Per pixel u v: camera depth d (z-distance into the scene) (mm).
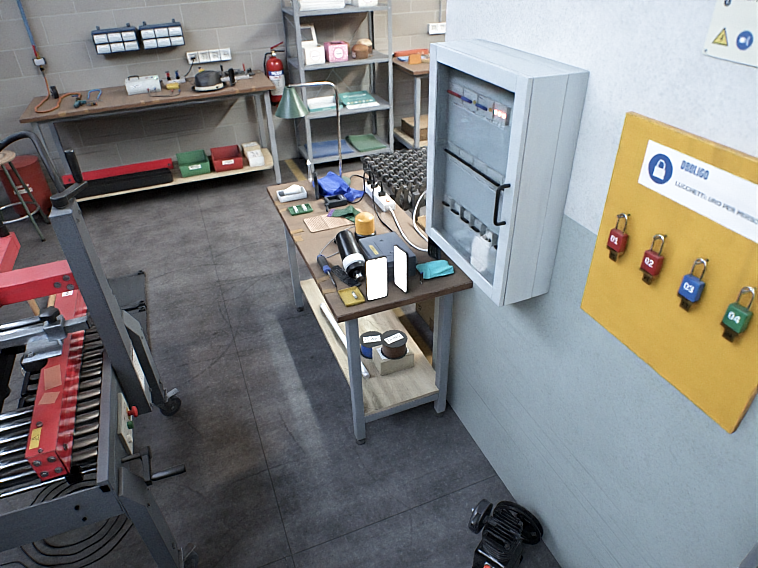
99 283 1504
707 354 987
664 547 1247
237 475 2086
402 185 2709
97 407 1543
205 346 2745
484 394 2011
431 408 2363
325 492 2017
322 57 4200
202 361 2649
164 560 1563
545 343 1536
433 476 2067
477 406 2098
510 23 1333
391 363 2268
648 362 1139
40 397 1411
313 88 4714
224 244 3639
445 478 2059
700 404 1029
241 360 2651
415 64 4440
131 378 1716
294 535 1872
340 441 2219
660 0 918
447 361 2133
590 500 1502
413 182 2759
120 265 3438
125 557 1805
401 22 4698
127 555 1811
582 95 1145
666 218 1005
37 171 3941
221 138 4635
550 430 1621
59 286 1466
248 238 3703
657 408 1169
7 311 3034
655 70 966
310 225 2240
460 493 2002
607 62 1069
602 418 1365
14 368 2623
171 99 3706
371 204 2408
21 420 1482
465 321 2018
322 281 1890
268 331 2839
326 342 2755
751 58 791
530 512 1739
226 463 2134
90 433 1463
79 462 1378
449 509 1946
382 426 2283
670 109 957
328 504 1973
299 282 2874
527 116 1119
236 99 4508
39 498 2000
